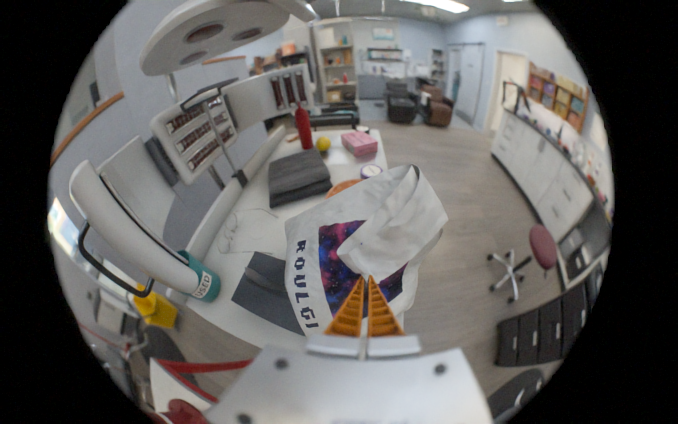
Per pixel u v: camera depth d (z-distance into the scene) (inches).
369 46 132.24
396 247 5.99
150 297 23.64
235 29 6.99
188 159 13.07
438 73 128.93
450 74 121.30
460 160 71.11
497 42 32.89
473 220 45.05
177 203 21.14
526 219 37.07
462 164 68.45
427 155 76.51
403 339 2.20
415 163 72.27
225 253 13.24
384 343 2.21
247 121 23.00
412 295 8.96
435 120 98.08
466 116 112.78
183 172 12.84
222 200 16.73
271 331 8.74
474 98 91.76
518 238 33.67
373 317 3.64
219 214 16.22
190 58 7.71
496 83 59.21
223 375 19.30
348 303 4.28
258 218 16.74
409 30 106.29
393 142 89.13
